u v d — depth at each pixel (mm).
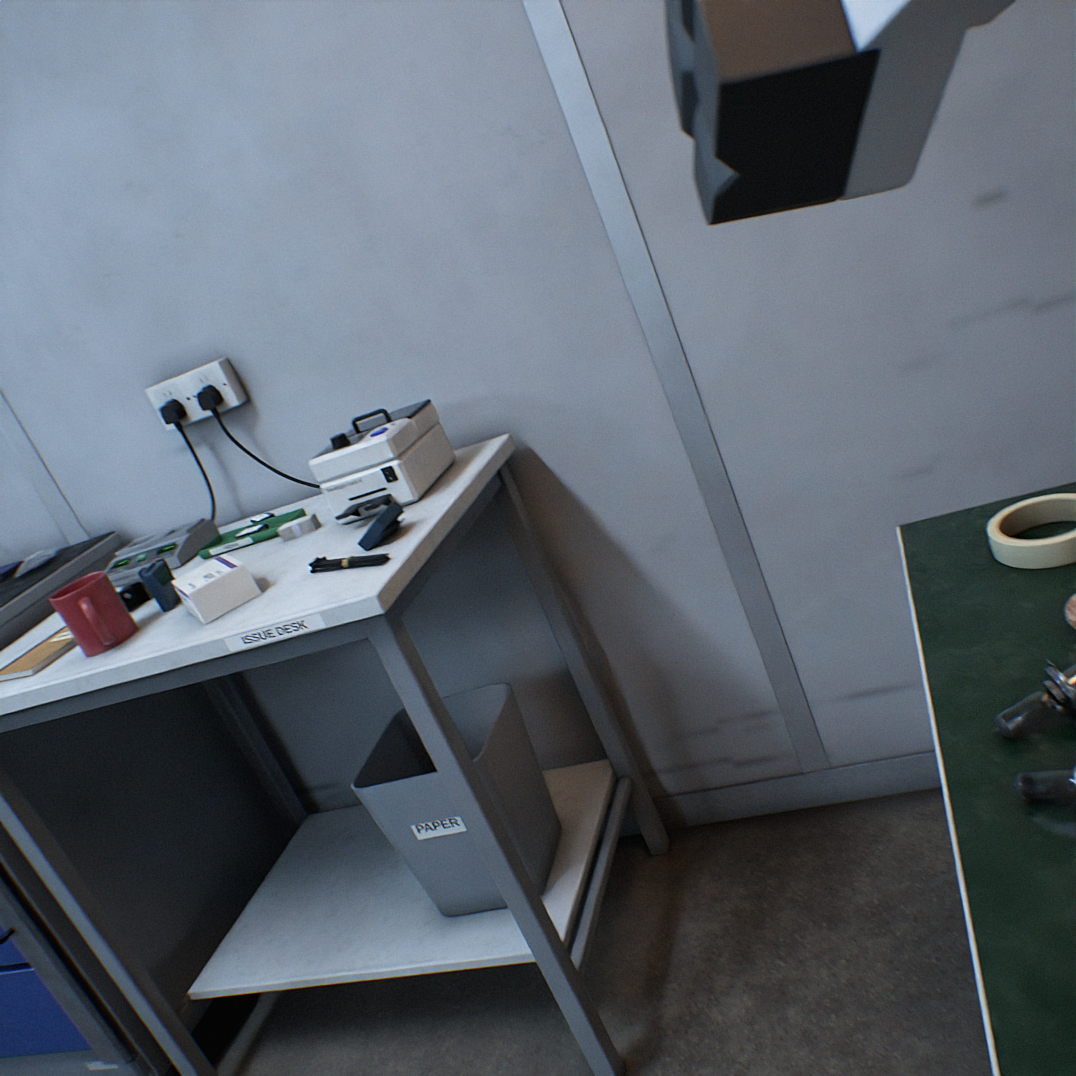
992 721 708
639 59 1434
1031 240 1420
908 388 1547
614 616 1843
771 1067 1443
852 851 1772
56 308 1830
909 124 63
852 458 1614
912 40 56
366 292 1681
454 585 1893
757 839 1895
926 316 1496
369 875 1883
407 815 1575
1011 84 1345
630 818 2031
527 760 1688
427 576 1369
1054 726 679
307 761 2176
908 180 69
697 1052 1514
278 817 2214
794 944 1631
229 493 1919
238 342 1775
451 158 1554
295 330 1740
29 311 1846
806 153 65
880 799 1866
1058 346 1472
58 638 1540
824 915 1663
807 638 1772
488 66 1484
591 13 1423
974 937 551
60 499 2016
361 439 1510
